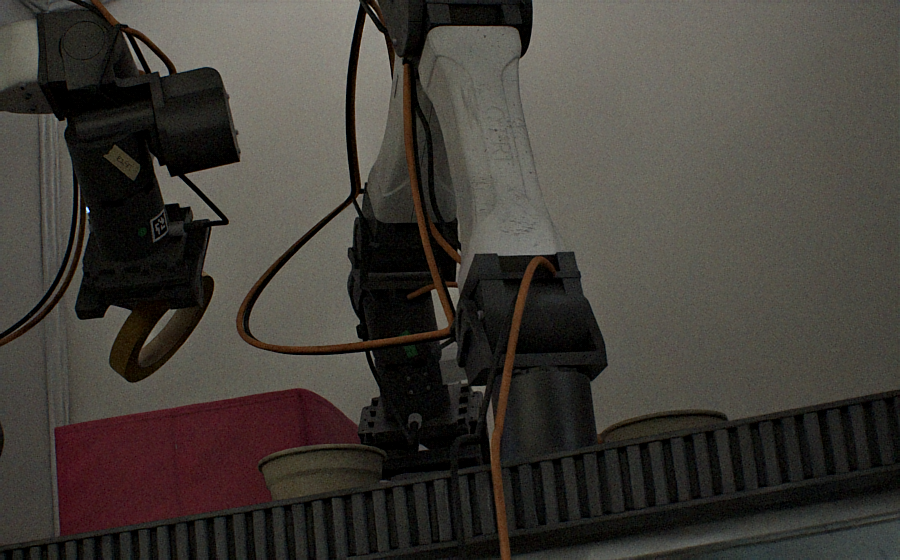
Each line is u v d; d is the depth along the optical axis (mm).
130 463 1935
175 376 2395
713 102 2274
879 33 2233
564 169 2310
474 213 1260
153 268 1431
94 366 2436
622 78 2319
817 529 1070
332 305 2355
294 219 2404
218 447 1918
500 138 1291
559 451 1080
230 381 2369
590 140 2310
